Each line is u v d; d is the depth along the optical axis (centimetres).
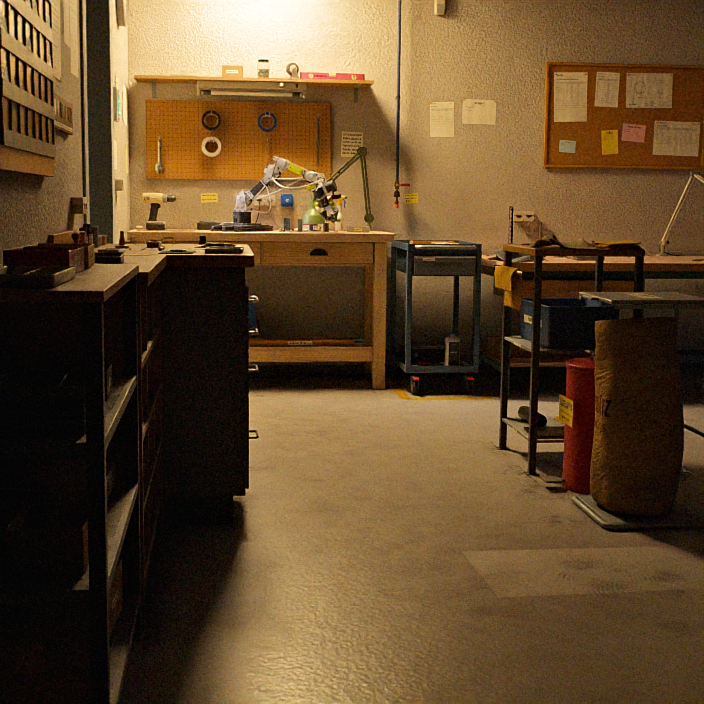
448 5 678.9
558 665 264.0
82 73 440.2
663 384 375.1
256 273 686.2
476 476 446.3
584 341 451.3
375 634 281.7
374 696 246.3
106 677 197.6
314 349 647.1
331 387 656.9
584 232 706.7
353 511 393.7
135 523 271.6
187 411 368.6
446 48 682.0
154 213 660.6
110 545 220.4
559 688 251.5
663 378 375.2
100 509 193.6
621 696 247.7
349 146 682.8
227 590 312.4
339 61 675.7
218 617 292.1
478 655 269.3
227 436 371.2
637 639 280.4
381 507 399.3
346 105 679.5
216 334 366.4
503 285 463.3
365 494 416.8
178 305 363.8
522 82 690.0
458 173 692.7
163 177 670.2
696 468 464.0
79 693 203.2
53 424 196.7
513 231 701.3
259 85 652.2
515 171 696.6
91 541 194.1
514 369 712.0
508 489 426.5
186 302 364.0
